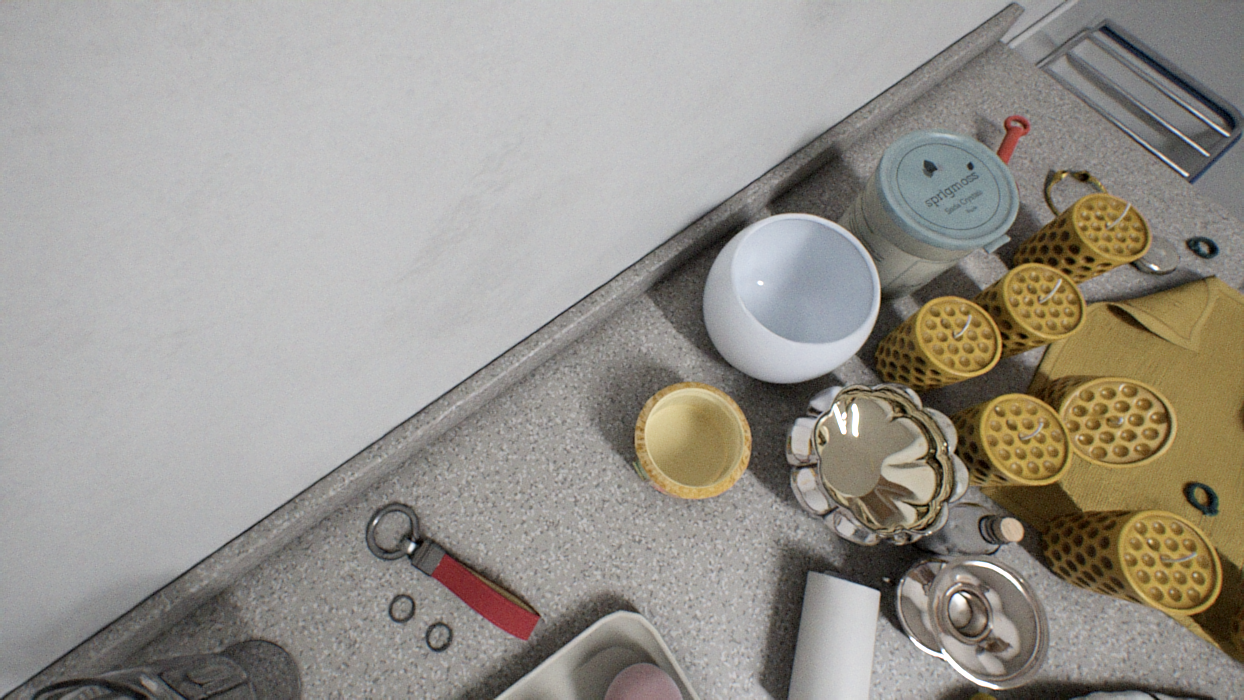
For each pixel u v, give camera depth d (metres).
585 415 0.466
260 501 0.371
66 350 0.184
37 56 0.121
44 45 0.121
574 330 0.463
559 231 0.344
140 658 0.392
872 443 0.442
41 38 0.120
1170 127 0.931
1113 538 0.373
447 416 0.427
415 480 0.442
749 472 0.454
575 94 0.250
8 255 0.149
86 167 0.145
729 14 0.279
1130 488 0.461
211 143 0.161
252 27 0.144
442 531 0.429
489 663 0.399
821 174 0.564
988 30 0.591
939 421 0.391
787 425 0.470
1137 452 0.386
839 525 0.384
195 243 0.184
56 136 0.135
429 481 0.442
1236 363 0.506
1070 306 0.433
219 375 0.244
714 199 0.485
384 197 0.223
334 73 0.169
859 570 0.431
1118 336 0.510
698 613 0.416
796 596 0.422
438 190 0.241
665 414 0.464
